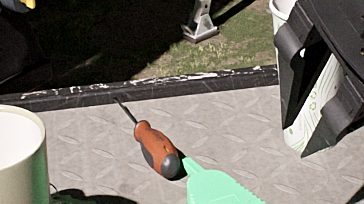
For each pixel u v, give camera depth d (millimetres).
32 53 2438
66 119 1116
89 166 1034
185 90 1147
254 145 1053
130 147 1061
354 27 723
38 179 781
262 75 1155
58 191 998
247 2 4314
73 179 1015
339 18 725
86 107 1136
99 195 989
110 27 4174
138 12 4285
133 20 4220
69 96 1132
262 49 3940
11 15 2371
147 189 994
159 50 3976
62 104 1132
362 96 725
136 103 1139
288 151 1041
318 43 792
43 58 2465
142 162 1036
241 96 1141
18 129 834
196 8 4034
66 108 1134
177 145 1060
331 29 717
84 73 3843
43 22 4228
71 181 1012
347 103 737
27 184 771
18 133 836
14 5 2226
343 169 1008
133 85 1142
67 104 1133
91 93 1135
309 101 1015
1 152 846
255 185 992
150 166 1012
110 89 1138
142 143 1024
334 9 727
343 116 739
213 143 1060
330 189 980
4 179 756
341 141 1052
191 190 954
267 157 1033
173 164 992
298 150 1040
